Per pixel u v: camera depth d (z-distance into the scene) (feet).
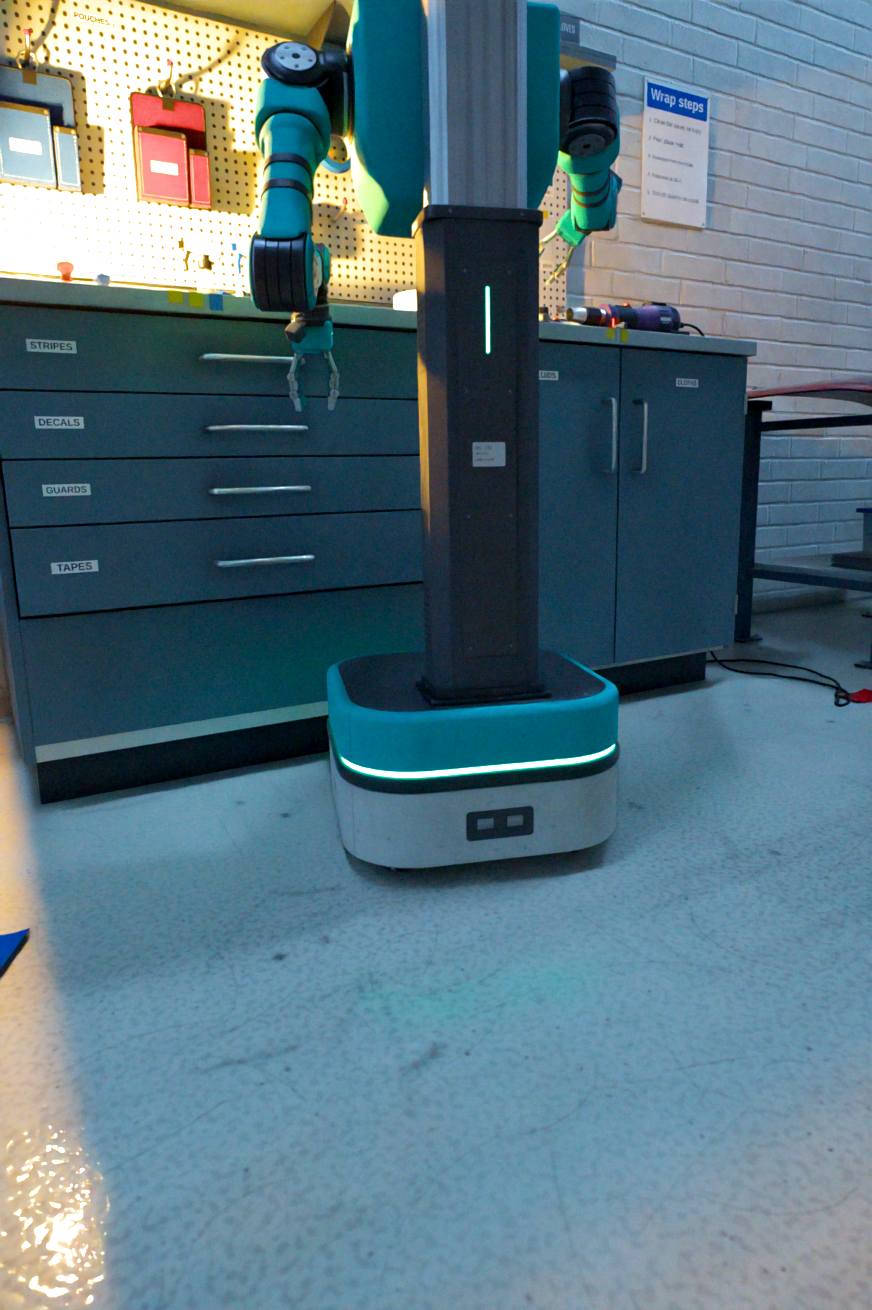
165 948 3.513
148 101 6.487
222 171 6.938
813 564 9.117
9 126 5.995
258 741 5.725
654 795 5.072
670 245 9.456
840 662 8.392
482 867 4.193
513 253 3.616
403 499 5.678
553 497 6.278
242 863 4.282
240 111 6.927
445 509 3.792
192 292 4.749
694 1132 2.477
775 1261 2.068
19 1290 2.035
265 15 6.776
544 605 6.408
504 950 3.457
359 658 4.968
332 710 4.394
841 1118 2.518
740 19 9.403
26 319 4.402
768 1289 1.998
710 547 7.187
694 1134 2.470
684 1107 2.576
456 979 3.264
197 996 3.182
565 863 4.217
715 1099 2.606
